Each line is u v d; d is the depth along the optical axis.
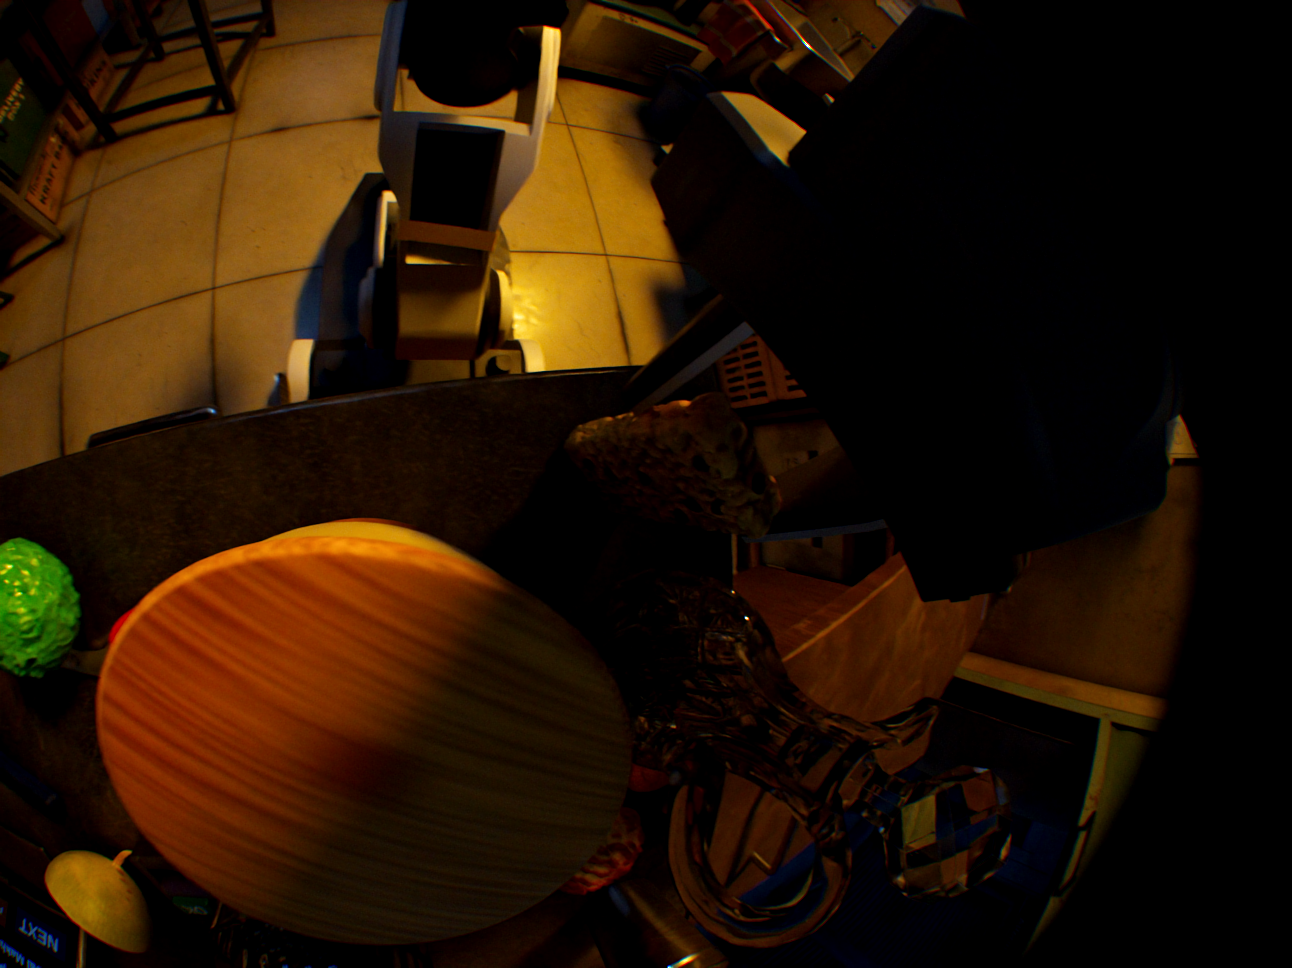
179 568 0.134
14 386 0.719
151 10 0.567
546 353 1.141
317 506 0.148
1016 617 0.423
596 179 1.181
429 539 0.072
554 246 1.144
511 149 0.320
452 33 0.212
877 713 0.268
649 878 0.197
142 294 0.853
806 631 0.233
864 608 0.239
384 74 0.251
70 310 0.777
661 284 1.236
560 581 0.172
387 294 0.446
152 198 0.830
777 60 0.538
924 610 0.287
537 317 1.134
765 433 1.170
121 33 0.547
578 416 0.172
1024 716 0.249
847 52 0.448
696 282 1.274
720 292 0.056
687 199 0.052
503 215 1.105
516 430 0.166
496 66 0.257
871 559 0.875
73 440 0.807
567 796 0.054
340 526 0.068
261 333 0.956
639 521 0.180
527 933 0.175
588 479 0.167
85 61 0.408
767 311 0.052
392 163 0.311
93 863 0.086
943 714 0.475
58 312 0.762
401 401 0.155
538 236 1.132
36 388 0.753
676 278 1.252
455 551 0.069
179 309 0.890
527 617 0.051
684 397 0.186
